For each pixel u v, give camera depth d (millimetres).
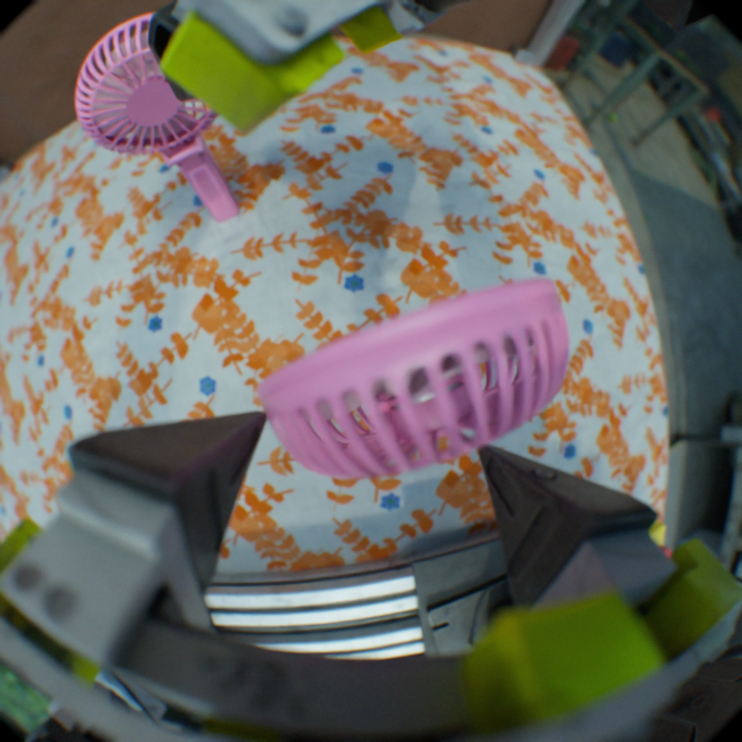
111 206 260
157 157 267
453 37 306
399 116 290
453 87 300
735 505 707
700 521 1151
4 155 206
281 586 230
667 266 1187
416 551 269
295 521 262
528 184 297
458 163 291
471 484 275
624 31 1256
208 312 265
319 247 275
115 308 257
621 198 1181
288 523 262
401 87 293
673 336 1165
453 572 224
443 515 272
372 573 249
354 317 275
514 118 304
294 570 260
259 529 259
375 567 250
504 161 297
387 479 270
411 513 270
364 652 222
